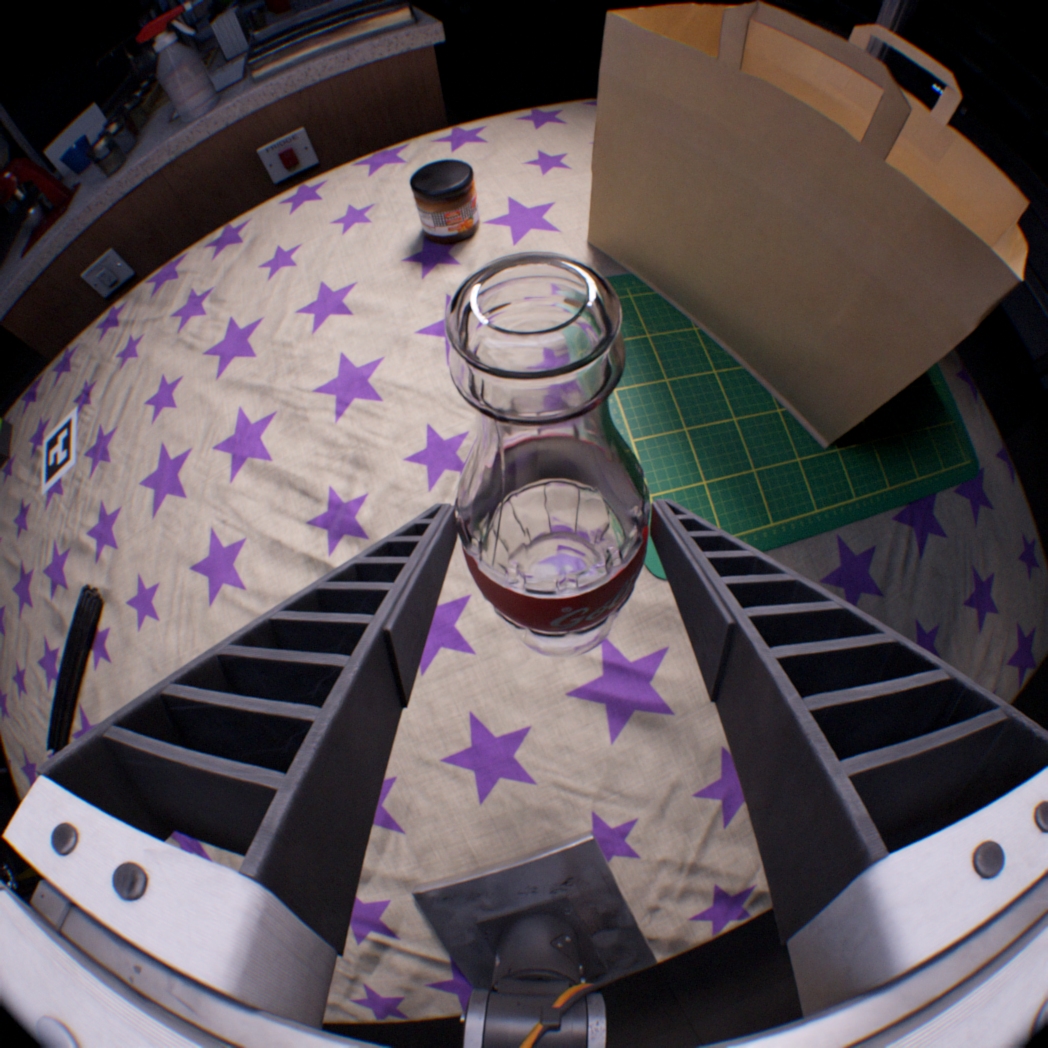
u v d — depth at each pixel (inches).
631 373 16.44
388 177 19.46
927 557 14.82
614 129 11.62
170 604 15.20
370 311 17.47
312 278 18.07
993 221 8.47
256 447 16.39
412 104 22.52
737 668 2.56
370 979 11.96
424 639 3.48
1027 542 14.69
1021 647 13.68
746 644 2.45
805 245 10.17
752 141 8.74
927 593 14.52
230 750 2.09
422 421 16.34
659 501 4.71
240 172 21.33
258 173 22.23
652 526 4.76
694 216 12.49
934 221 6.21
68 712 13.68
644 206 13.79
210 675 2.29
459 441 16.14
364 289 17.75
